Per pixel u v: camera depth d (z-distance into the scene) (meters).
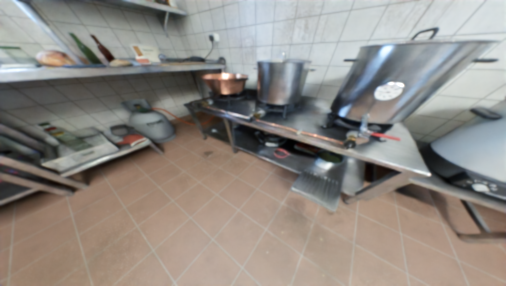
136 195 0.844
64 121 1.028
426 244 0.620
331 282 0.515
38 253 0.592
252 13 0.858
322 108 0.975
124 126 1.255
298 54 0.874
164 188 0.889
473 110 0.485
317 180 0.662
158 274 0.534
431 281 0.517
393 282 0.515
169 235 0.652
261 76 0.683
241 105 1.040
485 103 0.601
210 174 0.997
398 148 0.539
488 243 0.623
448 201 0.807
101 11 0.922
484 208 0.769
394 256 0.582
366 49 0.445
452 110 0.670
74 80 0.973
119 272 0.539
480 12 0.474
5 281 0.518
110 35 1.002
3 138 0.837
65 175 0.780
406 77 0.395
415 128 0.801
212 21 1.042
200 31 1.165
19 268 0.550
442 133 0.750
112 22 0.980
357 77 0.488
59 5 0.800
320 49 0.793
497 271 0.541
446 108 0.676
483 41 0.308
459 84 0.604
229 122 0.917
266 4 0.788
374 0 0.576
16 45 0.760
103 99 1.135
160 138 1.315
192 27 1.182
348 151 0.523
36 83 0.863
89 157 0.881
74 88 0.990
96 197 0.832
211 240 0.634
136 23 1.074
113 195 0.844
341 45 0.731
